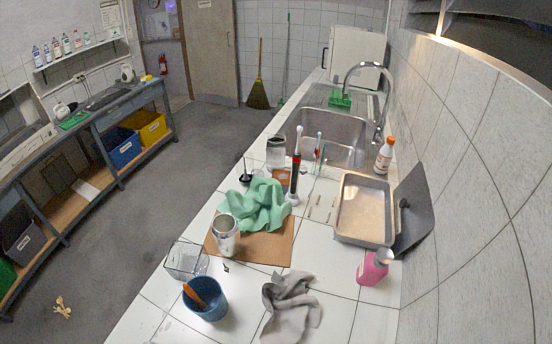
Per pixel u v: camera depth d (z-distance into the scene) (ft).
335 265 1.658
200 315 1.132
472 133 0.996
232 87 9.633
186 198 5.866
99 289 3.565
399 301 1.338
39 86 3.839
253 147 2.976
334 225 1.790
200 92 10.555
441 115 1.510
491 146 0.781
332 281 1.549
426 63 1.963
